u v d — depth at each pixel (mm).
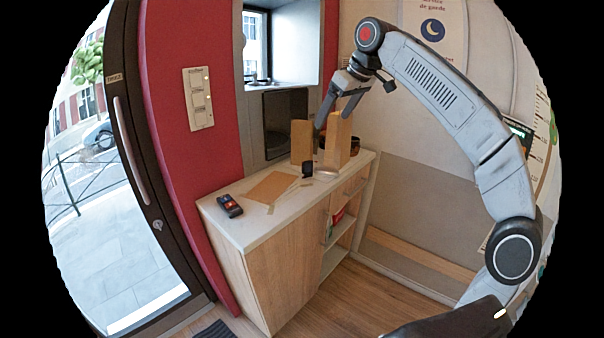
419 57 275
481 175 234
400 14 704
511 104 530
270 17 985
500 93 561
